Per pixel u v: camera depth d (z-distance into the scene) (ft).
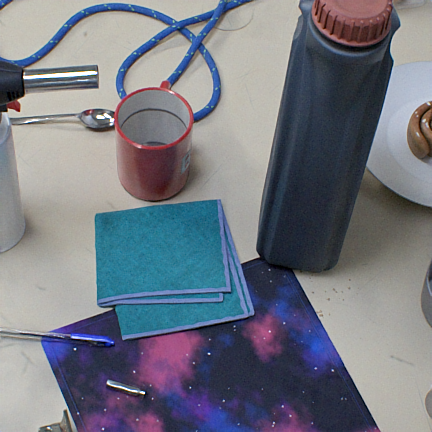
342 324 4.223
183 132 4.450
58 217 4.420
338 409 4.032
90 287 4.265
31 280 4.270
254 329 4.189
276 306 4.242
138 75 4.804
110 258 4.293
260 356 4.132
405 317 4.247
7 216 4.191
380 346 4.180
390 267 4.359
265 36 4.945
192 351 4.132
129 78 4.794
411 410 4.048
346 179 3.875
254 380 4.081
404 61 4.904
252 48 4.906
